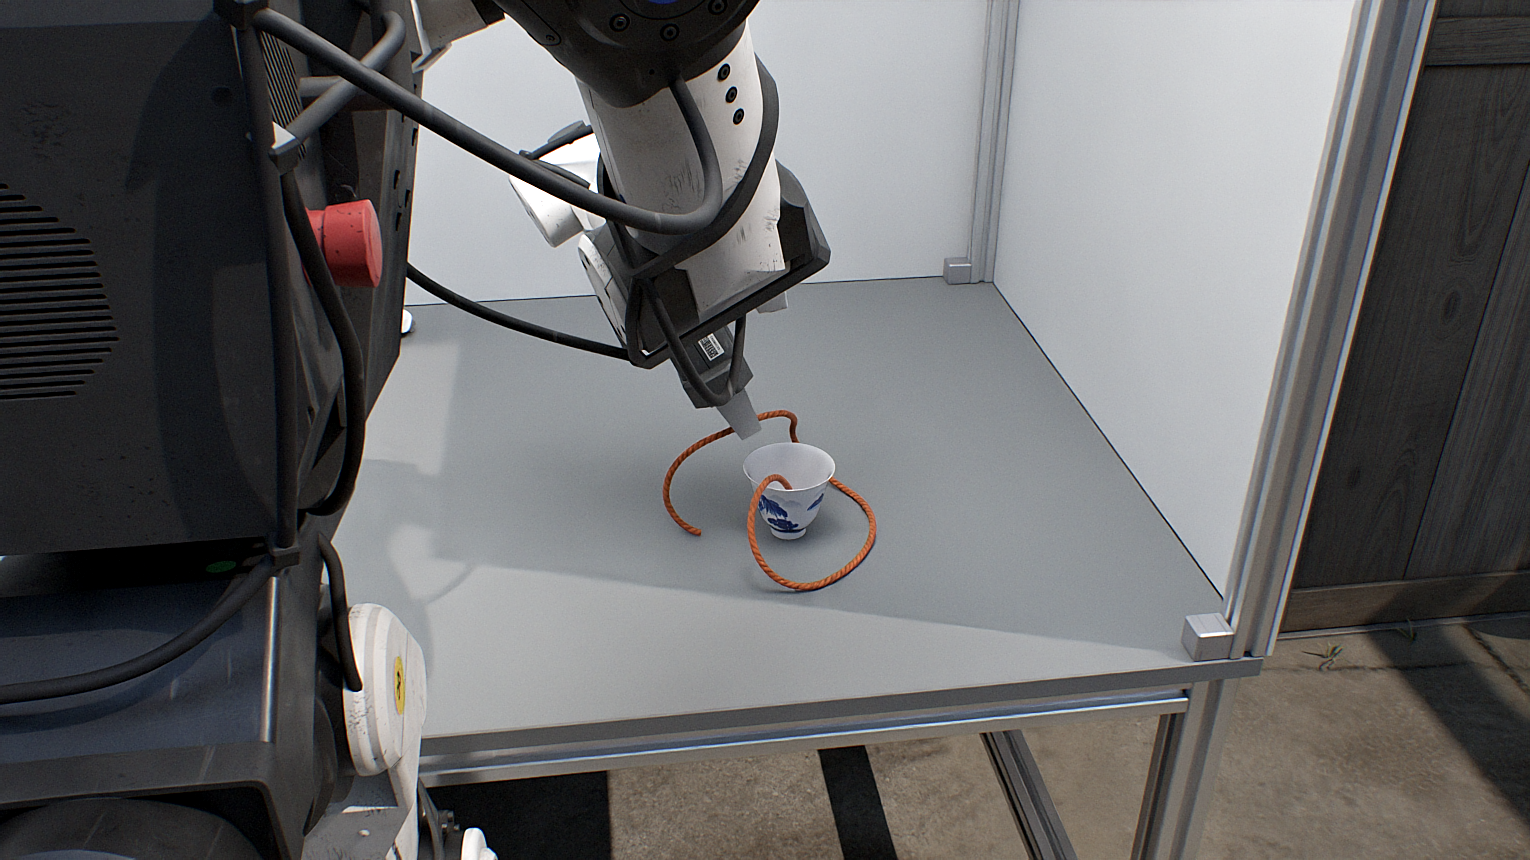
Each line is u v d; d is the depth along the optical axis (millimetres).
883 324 1562
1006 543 1163
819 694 988
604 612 1075
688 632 1053
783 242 735
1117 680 1016
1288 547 972
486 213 1563
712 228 670
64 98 388
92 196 406
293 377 436
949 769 1890
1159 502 1207
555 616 1071
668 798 1840
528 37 1467
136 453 458
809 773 1883
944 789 1856
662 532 1177
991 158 1593
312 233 423
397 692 654
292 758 525
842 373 1451
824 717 992
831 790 1854
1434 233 1822
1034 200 1493
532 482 1251
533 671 1011
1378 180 828
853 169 1600
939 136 1594
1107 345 1306
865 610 1078
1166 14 1121
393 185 552
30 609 513
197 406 451
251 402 454
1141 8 1170
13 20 375
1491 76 1712
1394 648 2127
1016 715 1035
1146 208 1191
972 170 1623
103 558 550
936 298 1629
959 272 1660
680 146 632
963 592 1100
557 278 1618
